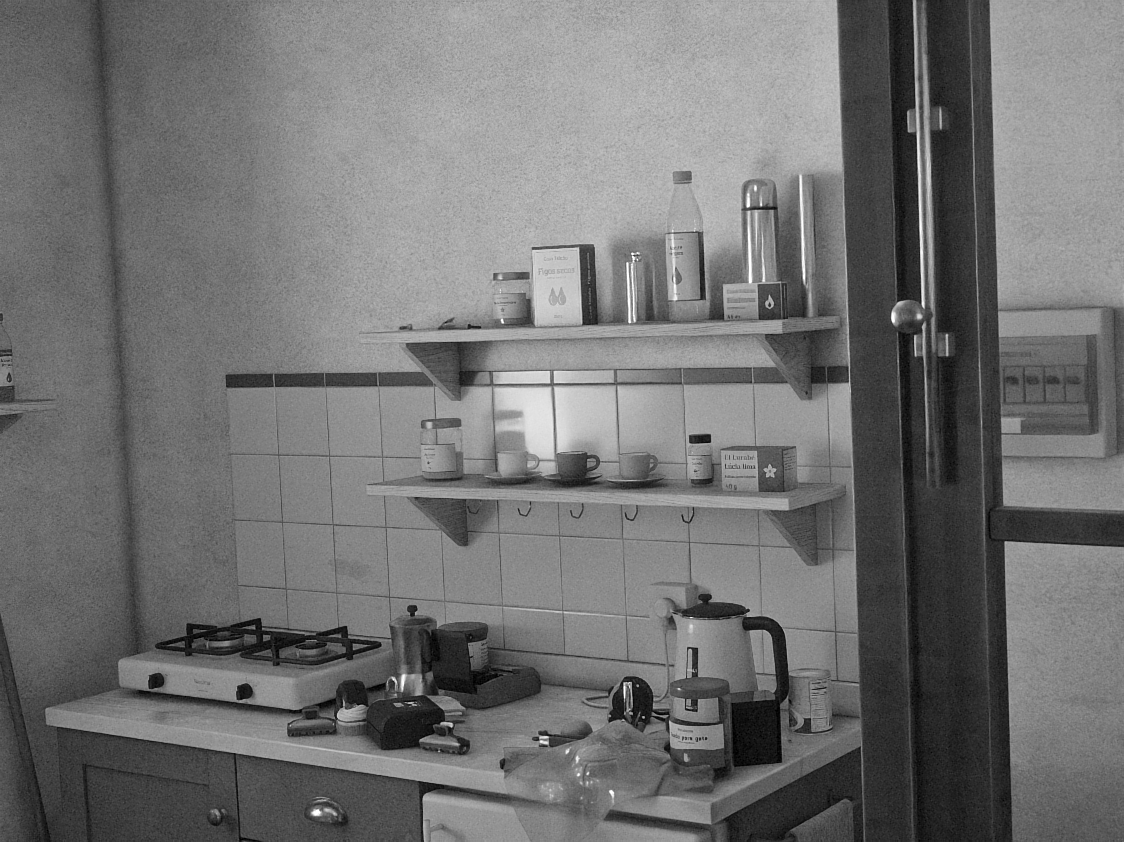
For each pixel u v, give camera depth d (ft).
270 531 13.403
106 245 14.072
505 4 11.838
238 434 13.507
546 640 12.058
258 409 13.370
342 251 12.802
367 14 12.497
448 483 11.725
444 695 11.572
